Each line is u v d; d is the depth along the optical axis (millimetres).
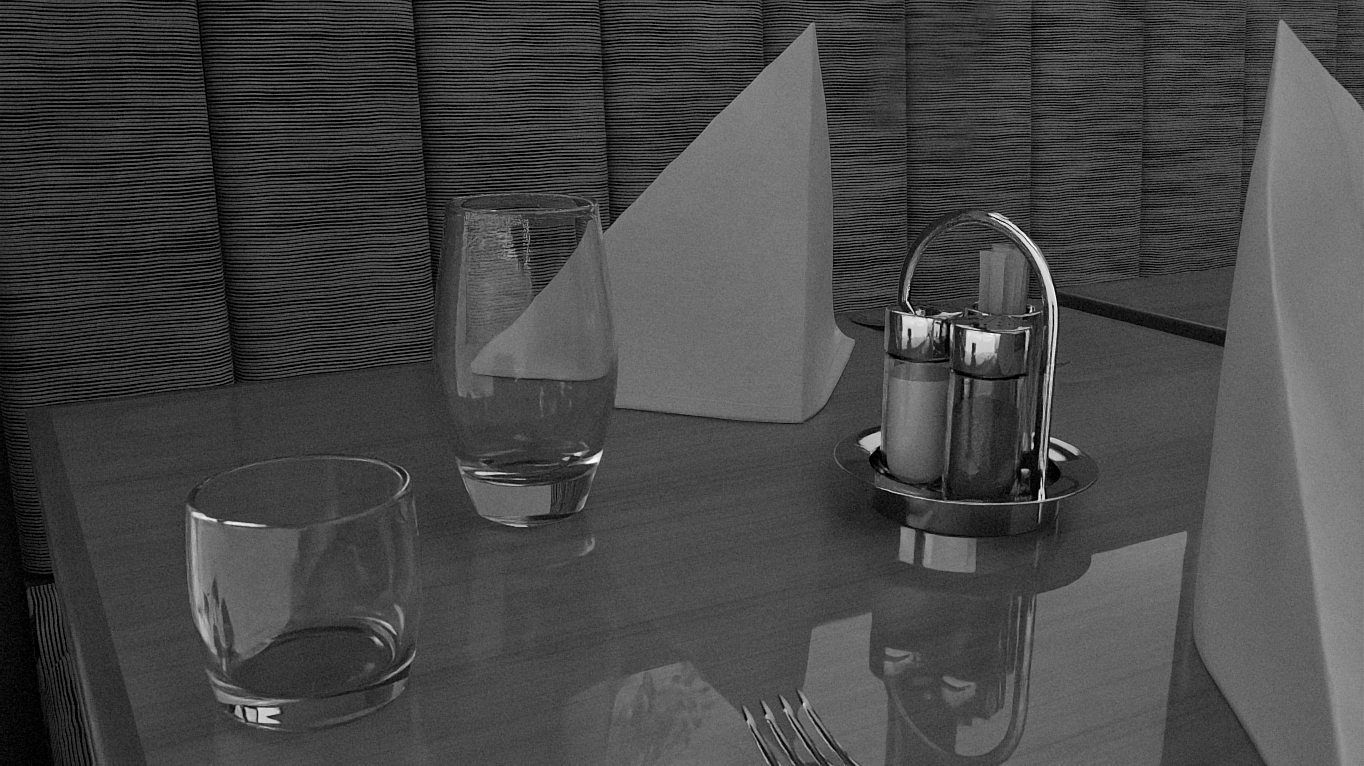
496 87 1290
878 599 480
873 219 1533
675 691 412
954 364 536
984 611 470
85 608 467
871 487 571
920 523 546
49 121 1103
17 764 1298
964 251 1607
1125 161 1719
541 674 422
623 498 582
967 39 1569
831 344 822
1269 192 381
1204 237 1814
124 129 1131
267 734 385
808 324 686
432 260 1310
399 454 639
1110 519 561
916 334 552
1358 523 341
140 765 368
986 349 524
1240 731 391
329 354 1244
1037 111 1653
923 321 550
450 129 1274
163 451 641
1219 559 422
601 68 1354
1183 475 618
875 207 1532
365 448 648
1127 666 430
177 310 1172
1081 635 452
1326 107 407
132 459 629
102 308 1141
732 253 675
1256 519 389
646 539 535
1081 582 496
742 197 667
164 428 678
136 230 1146
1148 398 748
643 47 1362
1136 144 1725
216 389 752
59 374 1132
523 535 538
